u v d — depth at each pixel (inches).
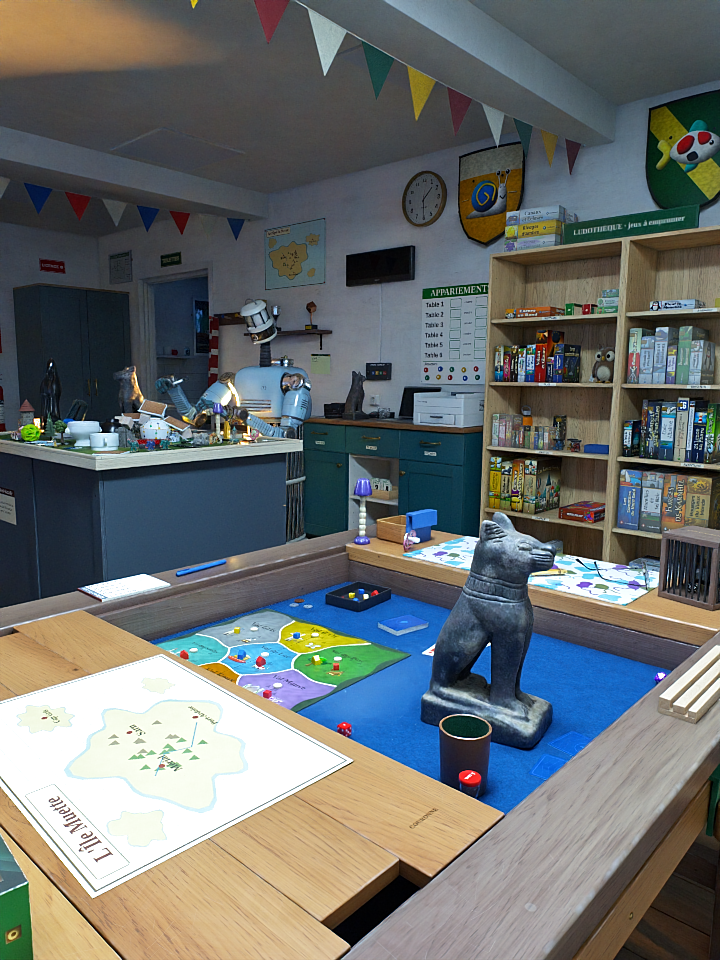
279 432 136.09
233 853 24.75
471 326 173.37
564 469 160.13
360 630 56.91
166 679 38.80
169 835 25.66
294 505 150.21
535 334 161.50
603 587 56.18
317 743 32.12
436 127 158.67
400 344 189.60
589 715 42.92
